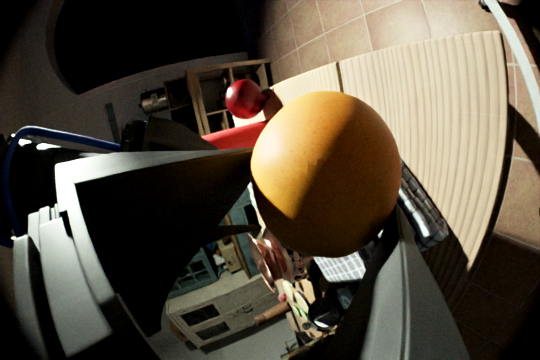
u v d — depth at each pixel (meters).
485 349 0.450
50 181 0.082
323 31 1.128
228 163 0.079
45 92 1.135
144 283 0.062
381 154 0.053
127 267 0.055
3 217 0.053
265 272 0.353
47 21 0.868
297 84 0.253
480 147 0.085
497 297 0.471
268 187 0.062
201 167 0.068
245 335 2.654
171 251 0.070
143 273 0.060
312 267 0.296
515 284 0.385
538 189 0.312
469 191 0.099
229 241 2.393
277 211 0.061
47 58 1.035
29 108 1.051
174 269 0.074
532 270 0.310
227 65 1.675
